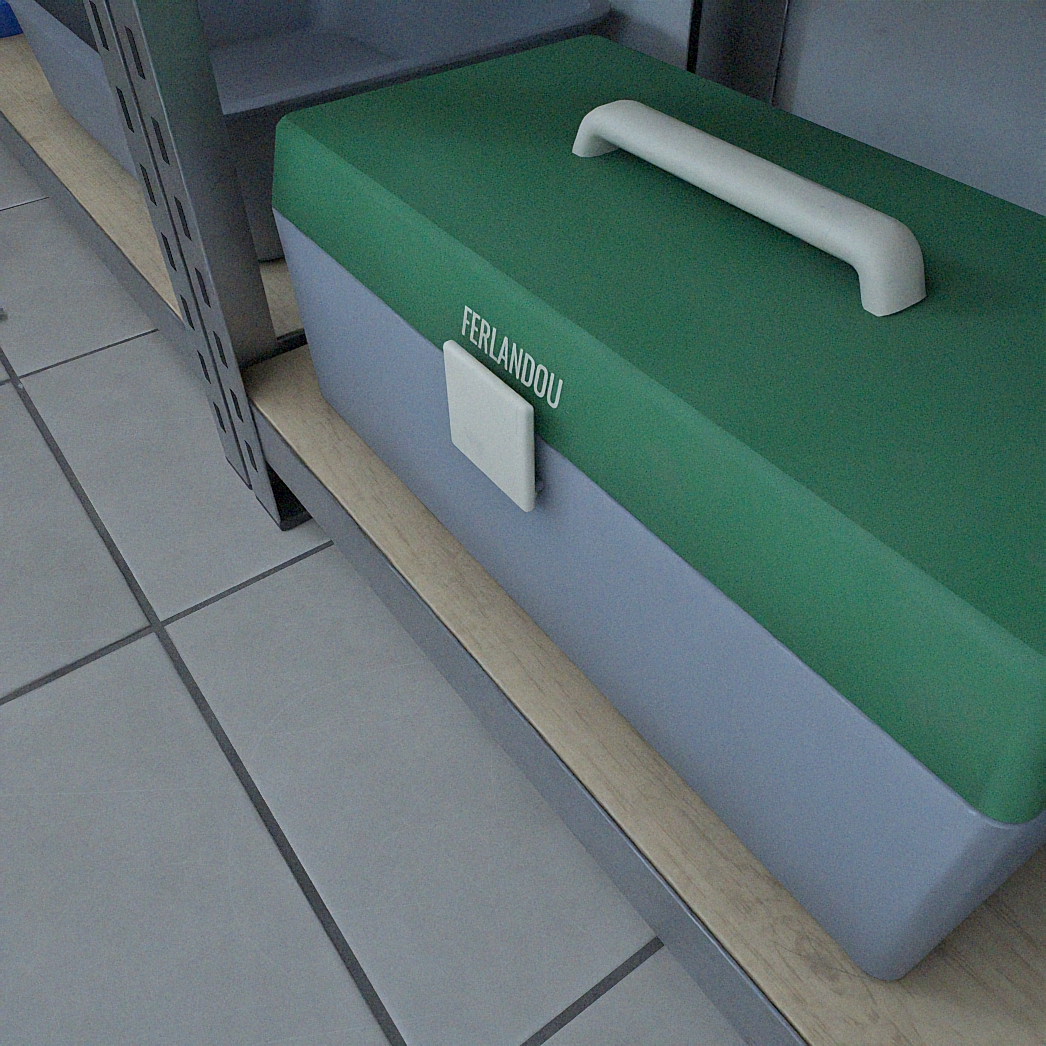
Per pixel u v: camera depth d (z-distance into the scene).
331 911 0.418
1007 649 0.199
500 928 0.410
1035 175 0.522
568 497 0.318
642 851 0.331
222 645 0.526
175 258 0.507
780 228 0.309
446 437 0.387
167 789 0.462
